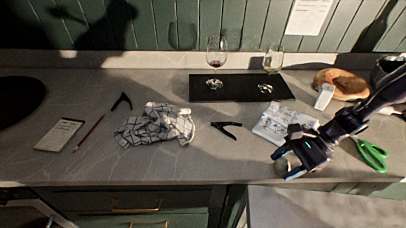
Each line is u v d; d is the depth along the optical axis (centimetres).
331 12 82.1
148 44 89.6
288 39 89.5
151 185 58.0
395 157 62.6
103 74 92.8
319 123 71.5
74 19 81.6
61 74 92.0
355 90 83.2
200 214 73.7
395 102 32.1
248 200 50.2
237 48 91.9
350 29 87.1
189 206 69.3
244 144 65.1
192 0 77.8
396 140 67.6
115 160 59.5
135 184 56.6
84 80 89.0
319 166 42.3
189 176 56.4
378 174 58.1
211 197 64.6
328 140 41.9
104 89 84.6
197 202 66.1
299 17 83.0
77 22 82.4
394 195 68.9
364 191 64.6
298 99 82.7
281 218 46.9
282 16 82.6
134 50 91.6
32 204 64.7
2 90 81.5
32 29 84.1
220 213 74.6
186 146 64.0
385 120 74.6
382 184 61.4
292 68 99.1
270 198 50.4
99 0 77.0
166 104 71.3
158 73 94.4
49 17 80.9
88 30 84.7
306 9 80.9
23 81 86.4
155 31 85.8
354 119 39.7
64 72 93.2
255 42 90.1
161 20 82.6
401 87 30.3
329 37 89.3
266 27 85.6
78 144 62.6
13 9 78.9
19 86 83.8
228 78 91.2
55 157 59.7
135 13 80.5
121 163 58.8
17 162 58.3
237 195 64.1
